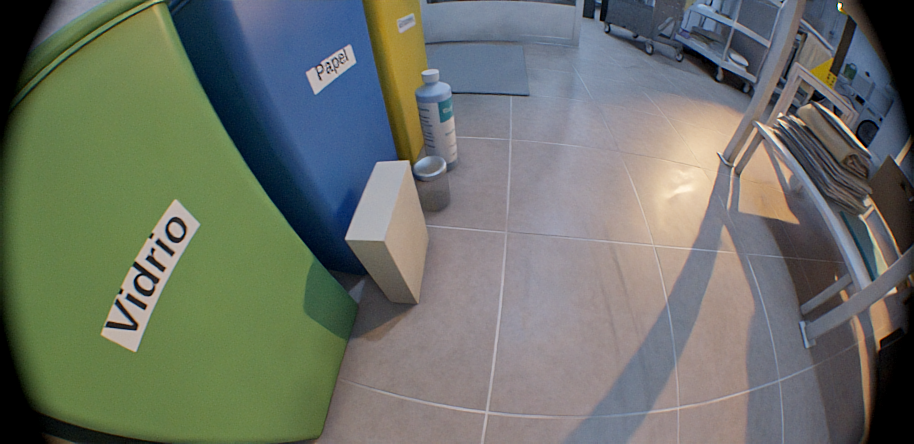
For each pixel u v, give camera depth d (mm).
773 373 228
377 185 336
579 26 1220
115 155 66
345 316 383
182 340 120
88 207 52
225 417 144
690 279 397
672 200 524
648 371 315
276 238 233
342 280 467
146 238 96
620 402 296
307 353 284
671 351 325
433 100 476
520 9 1219
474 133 727
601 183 572
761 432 173
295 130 240
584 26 1958
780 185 530
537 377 341
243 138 221
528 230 506
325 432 299
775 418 173
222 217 165
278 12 165
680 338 334
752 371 252
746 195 514
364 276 470
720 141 691
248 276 197
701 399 260
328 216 333
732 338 304
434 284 451
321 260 448
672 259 430
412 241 394
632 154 638
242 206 186
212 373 143
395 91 483
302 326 278
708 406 248
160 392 89
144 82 73
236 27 130
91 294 52
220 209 162
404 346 387
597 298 406
